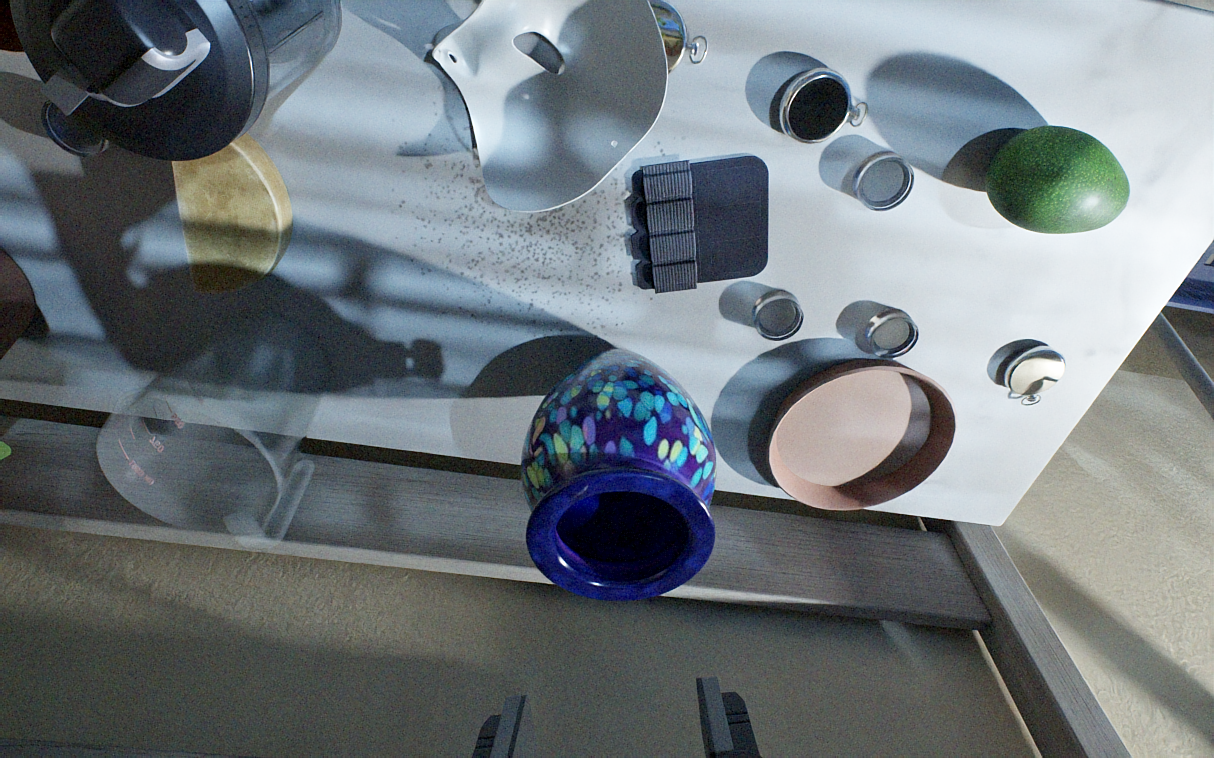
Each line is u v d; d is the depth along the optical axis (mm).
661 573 461
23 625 508
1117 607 732
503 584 614
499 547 603
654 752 517
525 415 630
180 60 275
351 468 647
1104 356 597
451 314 567
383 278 547
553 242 531
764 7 438
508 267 543
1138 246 537
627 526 540
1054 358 584
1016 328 580
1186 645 706
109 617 524
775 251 537
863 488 674
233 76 301
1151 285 557
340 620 557
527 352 590
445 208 514
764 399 622
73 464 592
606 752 510
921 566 680
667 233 522
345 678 519
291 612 555
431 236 527
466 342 583
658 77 430
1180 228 528
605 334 580
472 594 600
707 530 433
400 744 488
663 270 538
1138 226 527
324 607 564
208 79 299
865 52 453
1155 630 715
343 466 647
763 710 561
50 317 566
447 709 515
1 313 512
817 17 441
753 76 462
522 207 476
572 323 573
